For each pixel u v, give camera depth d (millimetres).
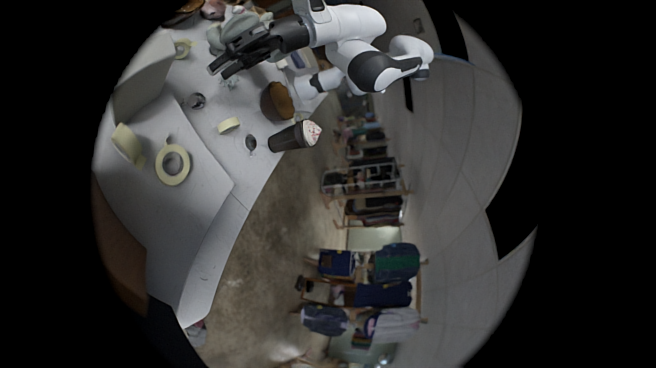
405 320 979
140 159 66
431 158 1830
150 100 55
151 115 69
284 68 501
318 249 2816
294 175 2178
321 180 3331
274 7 966
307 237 2405
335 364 1943
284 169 1930
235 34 118
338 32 122
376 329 1084
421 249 2429
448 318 647
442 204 1568
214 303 694
